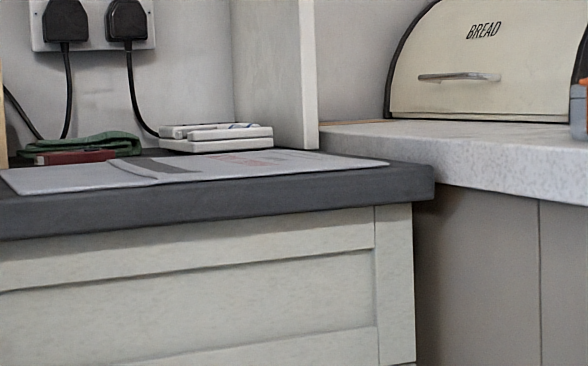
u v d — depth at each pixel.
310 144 0.971
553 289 0.675
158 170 0.742
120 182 0.677
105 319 0.697
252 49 1.101
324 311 0.766
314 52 0.965
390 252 0.776
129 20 1.063
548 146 0.637
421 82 1.156
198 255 0.713
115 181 0.689
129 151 0.993
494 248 0.743
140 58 1.136
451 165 0.753
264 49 1.062
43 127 1.098
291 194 0.708
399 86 1.204
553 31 0.948
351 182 0.726
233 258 0.724
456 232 0.795
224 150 0.958
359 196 0.730
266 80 1.063
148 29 1.102
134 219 0.663
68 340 0.687
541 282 0.688
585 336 0.645
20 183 0.702
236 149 0.963
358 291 0.776
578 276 0.647
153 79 1.144
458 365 0.809
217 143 0.953
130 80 1.083
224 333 0.734
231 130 0.959
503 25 1.037
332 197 0.721
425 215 0.844
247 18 1.109
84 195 0.649
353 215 0.760
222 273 0.729
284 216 0.737
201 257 0.714
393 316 0.782
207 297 0.726
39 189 0.652
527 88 0.961
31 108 1.092
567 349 0.665
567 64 0.910
